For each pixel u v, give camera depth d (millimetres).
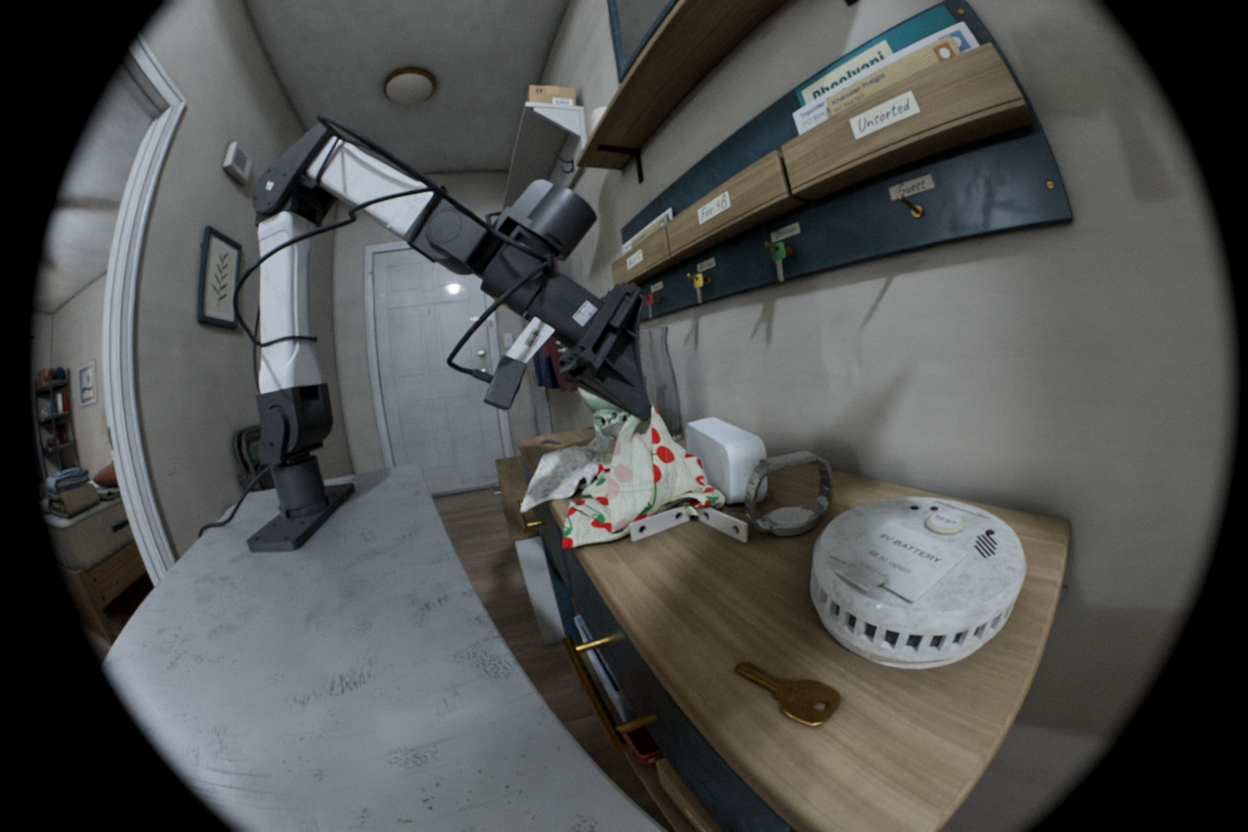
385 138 1771
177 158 347
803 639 148
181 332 576
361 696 89
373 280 2299
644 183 745
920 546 142
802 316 426
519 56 1403
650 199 732
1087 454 127
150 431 390
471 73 1443
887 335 320
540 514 566
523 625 1115
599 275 1083
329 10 590
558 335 322
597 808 57
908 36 172
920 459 294
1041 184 130
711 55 424
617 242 925
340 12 639
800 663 131
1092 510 114
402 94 1339
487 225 260
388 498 360
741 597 197
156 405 433
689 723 128
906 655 100
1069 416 146
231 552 173
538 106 968
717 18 338
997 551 112
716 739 101
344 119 1402
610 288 1013
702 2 306
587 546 289
